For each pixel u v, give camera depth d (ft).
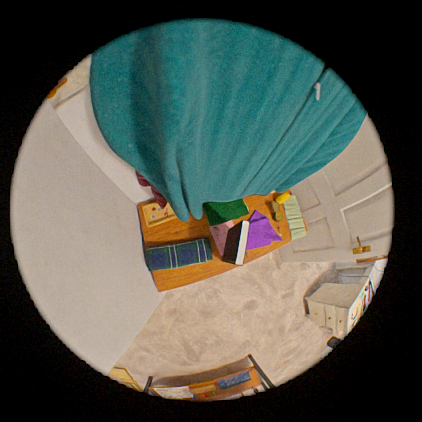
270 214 2.418
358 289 2.014
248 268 4.380
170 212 2.268
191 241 2.025
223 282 4.174
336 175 1.958
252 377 2.154
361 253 1.368
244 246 1.477
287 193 2.441
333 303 2.465
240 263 1.409
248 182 1.352
